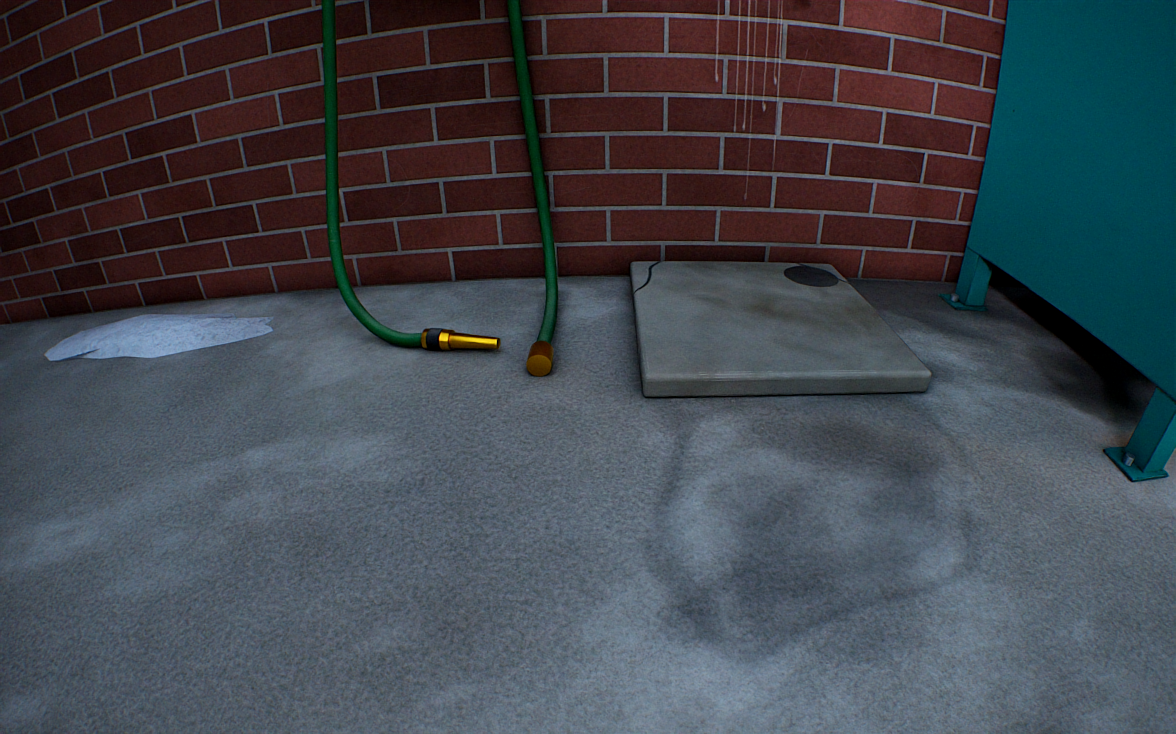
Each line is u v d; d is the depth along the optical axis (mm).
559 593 450
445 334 793
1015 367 750
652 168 934
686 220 986
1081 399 670
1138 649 338
